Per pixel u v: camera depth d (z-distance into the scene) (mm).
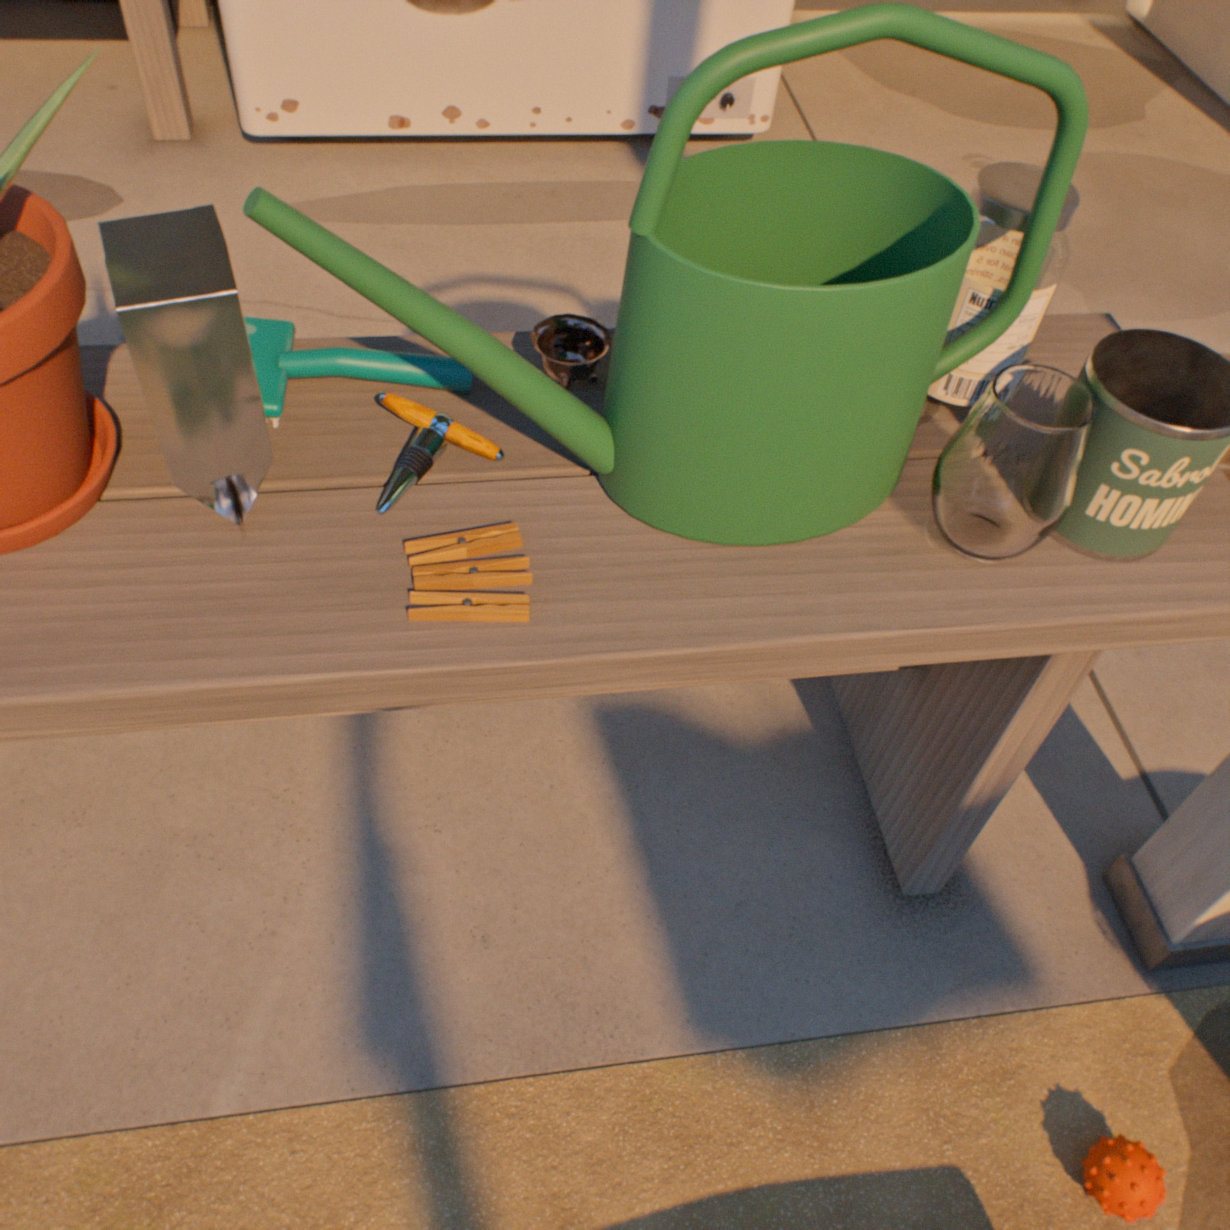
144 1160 892
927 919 1075
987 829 1143
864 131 2064
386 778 1130
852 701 1184
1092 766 1202
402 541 731
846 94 2152
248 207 551
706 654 697
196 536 721
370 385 827
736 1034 992
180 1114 917
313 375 801
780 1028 998
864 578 740
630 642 691
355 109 1807
